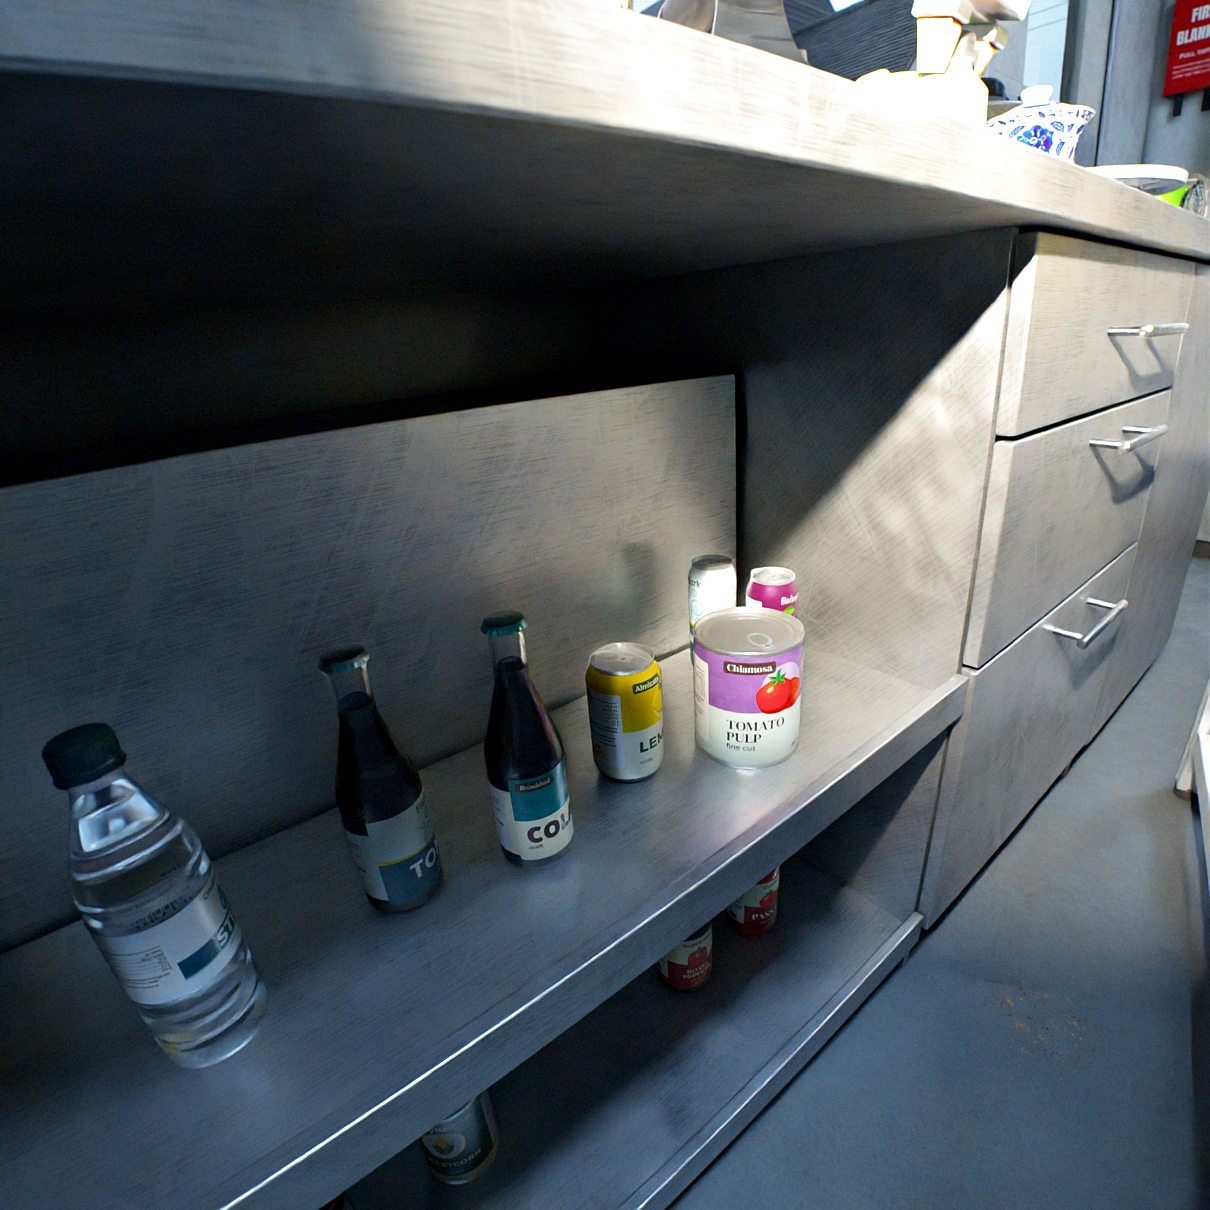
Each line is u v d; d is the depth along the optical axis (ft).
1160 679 4.575
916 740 1.939
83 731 0.992
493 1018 1.132
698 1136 1.855
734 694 1.818
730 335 2.448
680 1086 2.086
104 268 1.169
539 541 2.096
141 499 1.396
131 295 1.563
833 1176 2.000
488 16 0.592
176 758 1.582
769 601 2.100
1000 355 1.734
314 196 0.865
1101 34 5.582
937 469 1.973
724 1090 2.062
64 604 1.354
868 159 0.988
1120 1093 2.118
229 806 1.696
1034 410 1.820
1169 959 2.564
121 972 1.039
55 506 1.299
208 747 1.625
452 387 2.698
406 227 1.153
